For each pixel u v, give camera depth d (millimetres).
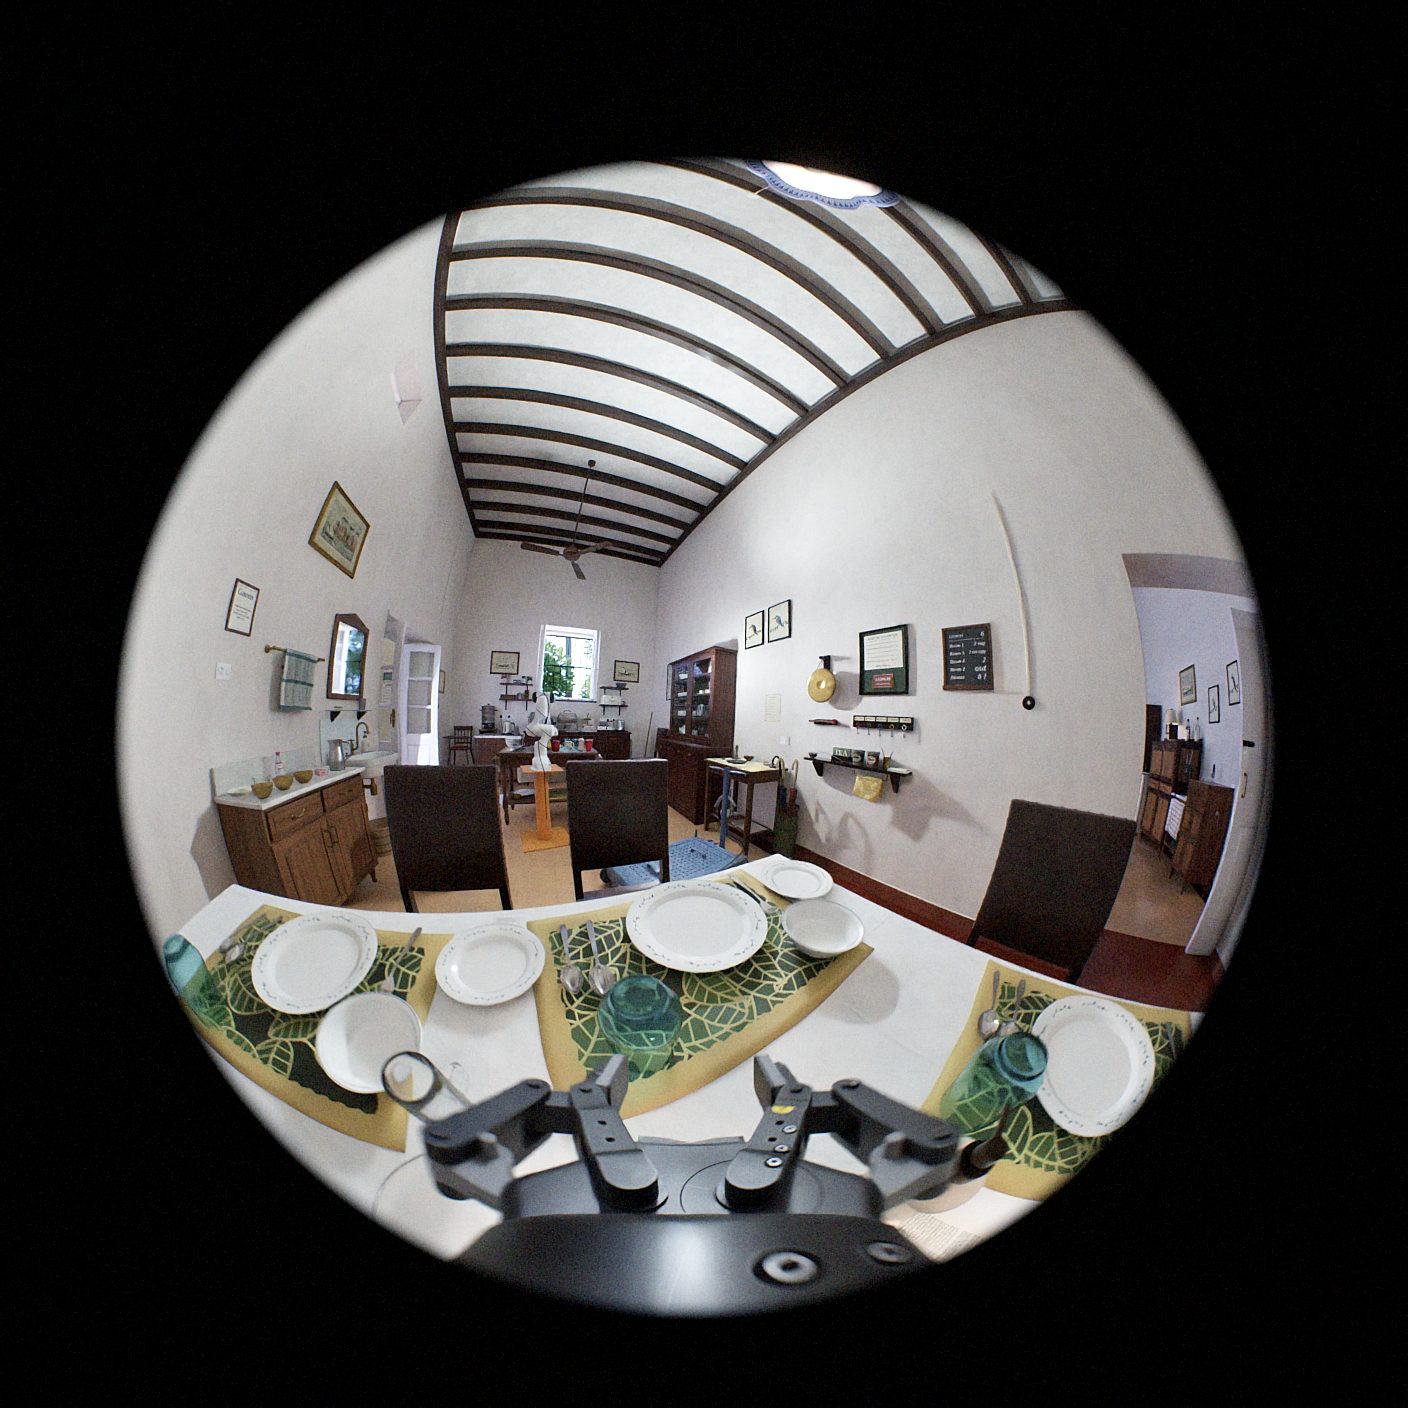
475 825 717
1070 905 268
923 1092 104
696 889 569
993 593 941
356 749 1291
